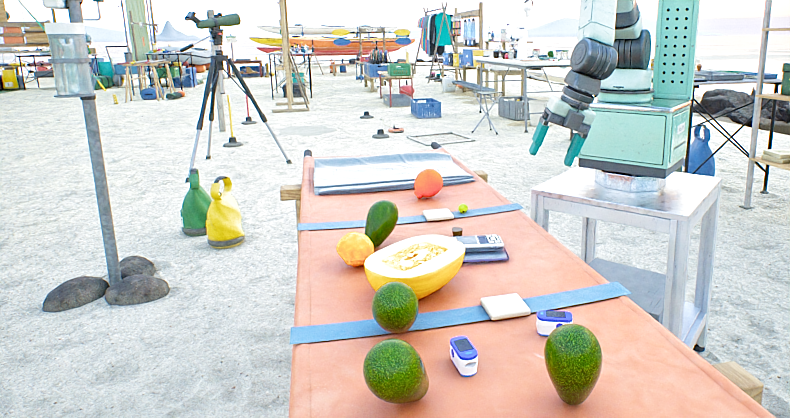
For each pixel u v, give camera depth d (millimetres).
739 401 667
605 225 2823
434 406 672
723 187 3508
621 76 1456
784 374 1572
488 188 1614
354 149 4825
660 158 1383
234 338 1791
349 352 783
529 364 757
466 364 736
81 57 1948
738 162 4193
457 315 888
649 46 1466
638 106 1396
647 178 1449
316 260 1105
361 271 1059
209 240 2555
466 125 6082
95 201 3341
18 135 5743
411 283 877
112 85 11503
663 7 1501
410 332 841
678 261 1290
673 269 1302
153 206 3227
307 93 9859
